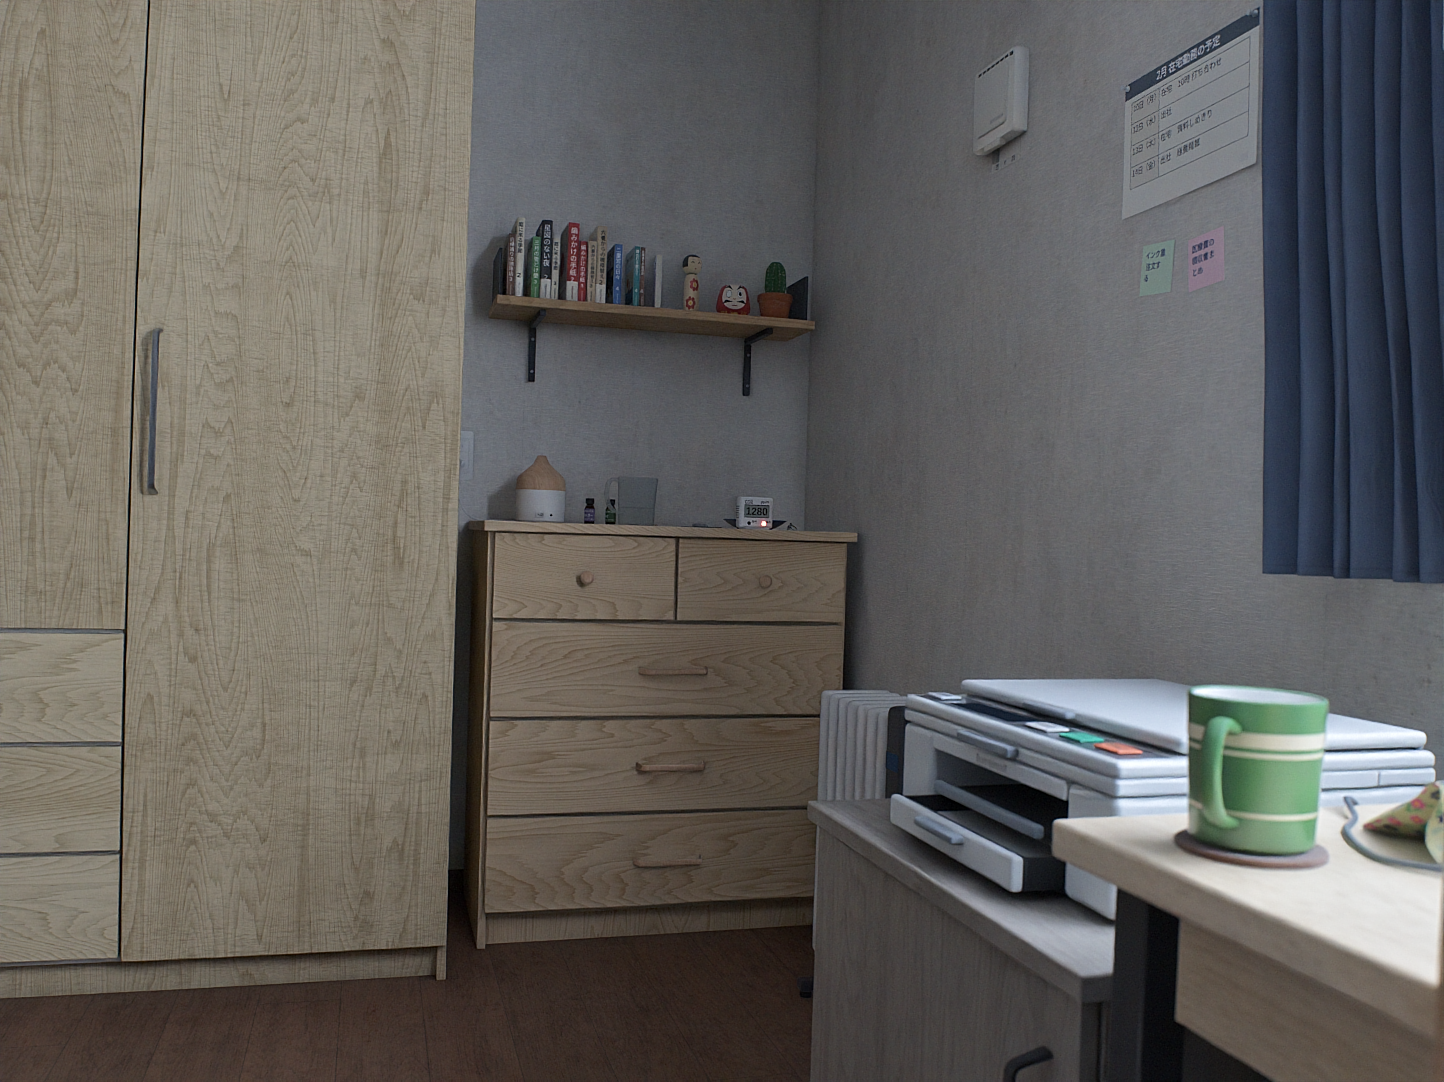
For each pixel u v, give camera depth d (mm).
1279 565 1387
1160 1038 780
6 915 2136
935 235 2471
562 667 2572
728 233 3112
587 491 3023
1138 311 1797
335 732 2288
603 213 3022
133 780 2191
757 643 2691
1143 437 1777
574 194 3001
